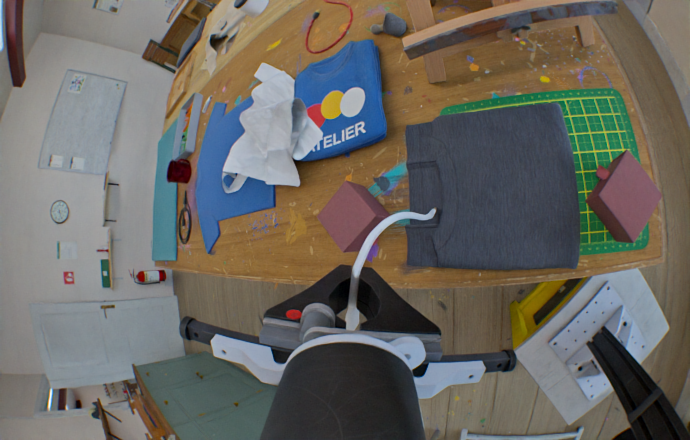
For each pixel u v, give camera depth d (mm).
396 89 381
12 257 997
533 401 709
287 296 1549
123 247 2370
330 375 70
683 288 311
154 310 2480
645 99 434
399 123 377
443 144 326
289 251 501
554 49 226
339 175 438
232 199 628
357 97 380
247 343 106
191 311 2490
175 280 2814
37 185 1357
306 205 479
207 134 764
